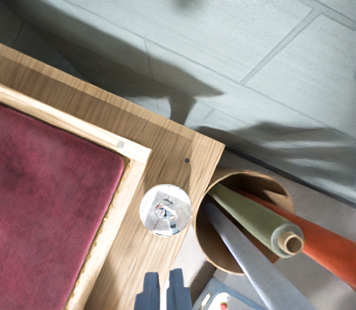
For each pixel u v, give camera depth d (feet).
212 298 3.371
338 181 2.710
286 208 2.544
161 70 1.596
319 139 1.603
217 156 1.304
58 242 1.027
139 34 1.210
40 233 1.012
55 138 1.024
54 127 1.066
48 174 1.019
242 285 3.592
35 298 1.025
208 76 1.360
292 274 4.159
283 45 0.822
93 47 1.732
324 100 1.070
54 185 1.018
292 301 1.257
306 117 1.338
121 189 1.207
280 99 1.253
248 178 3.318
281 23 0.727
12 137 1.009
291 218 1.910
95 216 1.061
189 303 0.423
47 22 1.626
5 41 1.720
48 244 1.019
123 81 2.388
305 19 0.674
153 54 1.387
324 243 1.454
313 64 0.854
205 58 1.161
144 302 0.433
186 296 0.441
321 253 1.447
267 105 1.408
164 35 1.110
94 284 1.271
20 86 1.204
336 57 0.770
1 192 0.993
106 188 1.060
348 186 2.747
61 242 1.029
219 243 3.139
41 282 1.025
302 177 3.558
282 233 1.305
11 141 1.008
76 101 1.230
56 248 1.027
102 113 1.243
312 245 1.538
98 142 1.088
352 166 1.893
